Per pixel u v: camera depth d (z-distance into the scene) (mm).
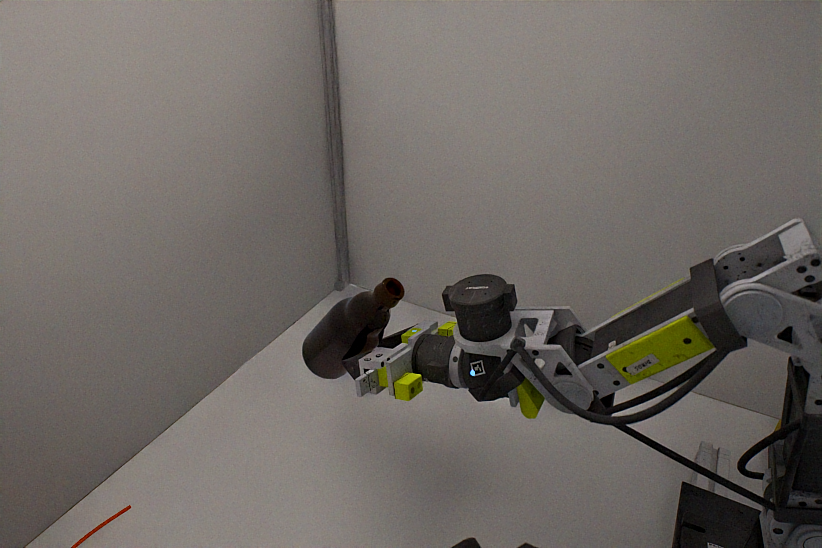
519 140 917
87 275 711
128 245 753
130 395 822
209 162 840
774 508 522
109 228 721
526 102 881
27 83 592
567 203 927
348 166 1118
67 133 642
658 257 895
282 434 895
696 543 676
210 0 767
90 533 743
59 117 630
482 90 907
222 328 962
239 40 830
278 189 997
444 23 886
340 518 768
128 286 770
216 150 846
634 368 513
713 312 451
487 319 562
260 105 903
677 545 685
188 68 764
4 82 573
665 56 759
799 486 510
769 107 728
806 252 417
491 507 782
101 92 665
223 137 852
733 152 773
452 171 1006
